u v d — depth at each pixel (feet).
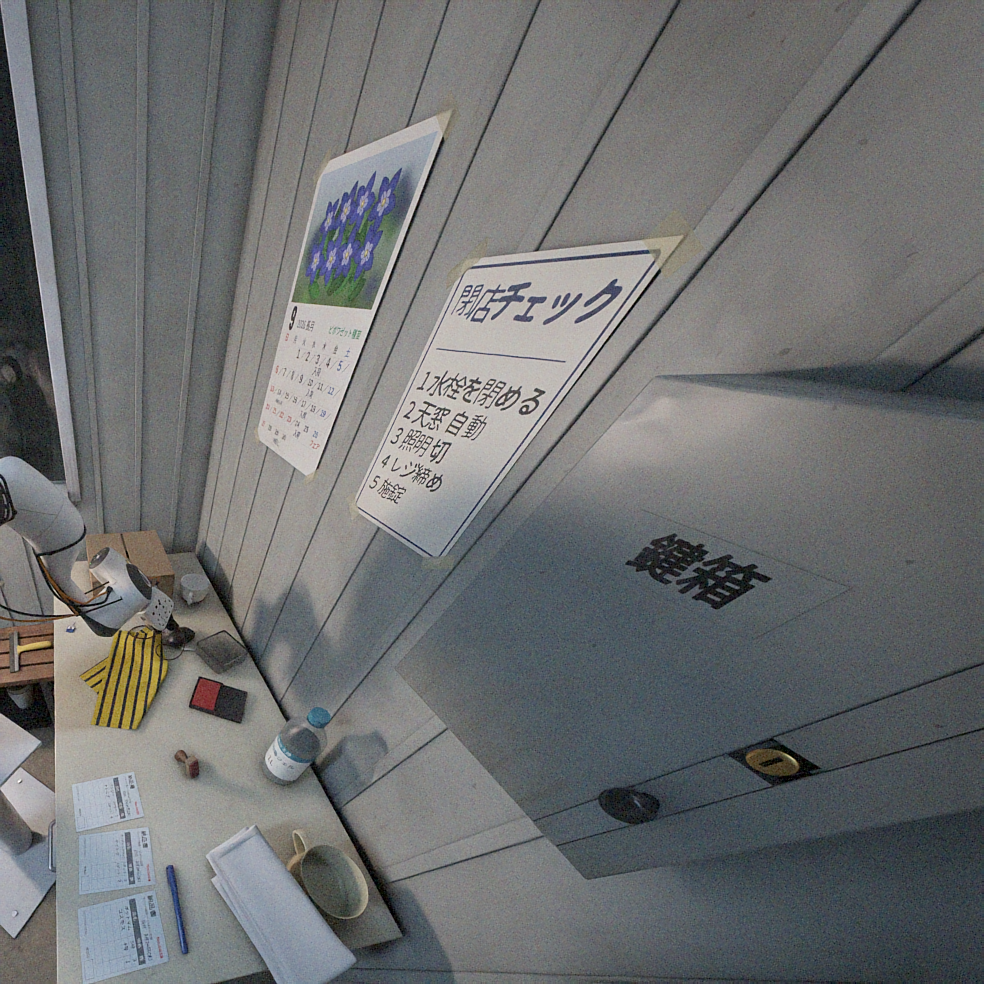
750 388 0.675
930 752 0.561
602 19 0.969
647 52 0.900
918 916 0.715
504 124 1.195
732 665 0.727
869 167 0.679
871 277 0.689
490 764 1.210
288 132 2.206
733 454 0.698
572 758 0.995
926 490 0.543
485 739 1.216
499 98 1.200
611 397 1.034
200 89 2.321
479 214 1.293
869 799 0.611
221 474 3.822
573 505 0.931
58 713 2.998
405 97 1.498
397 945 2.120
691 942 1.008
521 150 1.161
